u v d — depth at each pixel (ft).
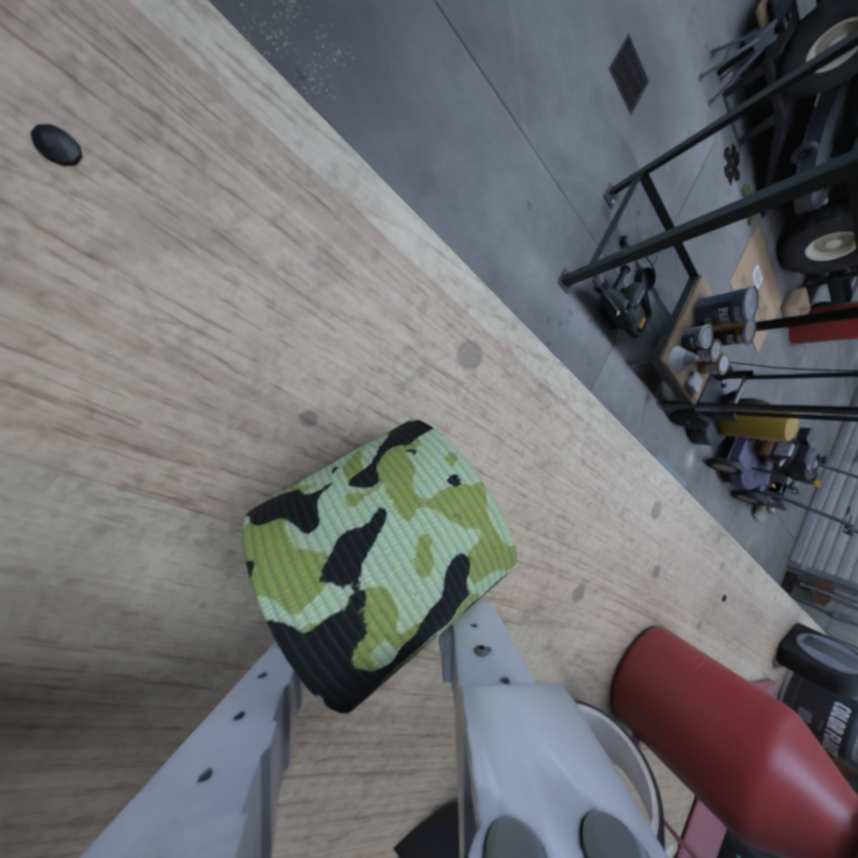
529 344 0.431
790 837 0.457
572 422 0.497
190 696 0.302
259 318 0.281
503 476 0.446
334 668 0.171
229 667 0.315
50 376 0.227
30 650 0.245
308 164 0.281
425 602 0.193
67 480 0.240
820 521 11.236
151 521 0.268
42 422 0.229
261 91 0.258
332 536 0.188
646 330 5.330
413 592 0.188
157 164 0.236
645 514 0.643
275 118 0.265
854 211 2.244
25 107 0.204
